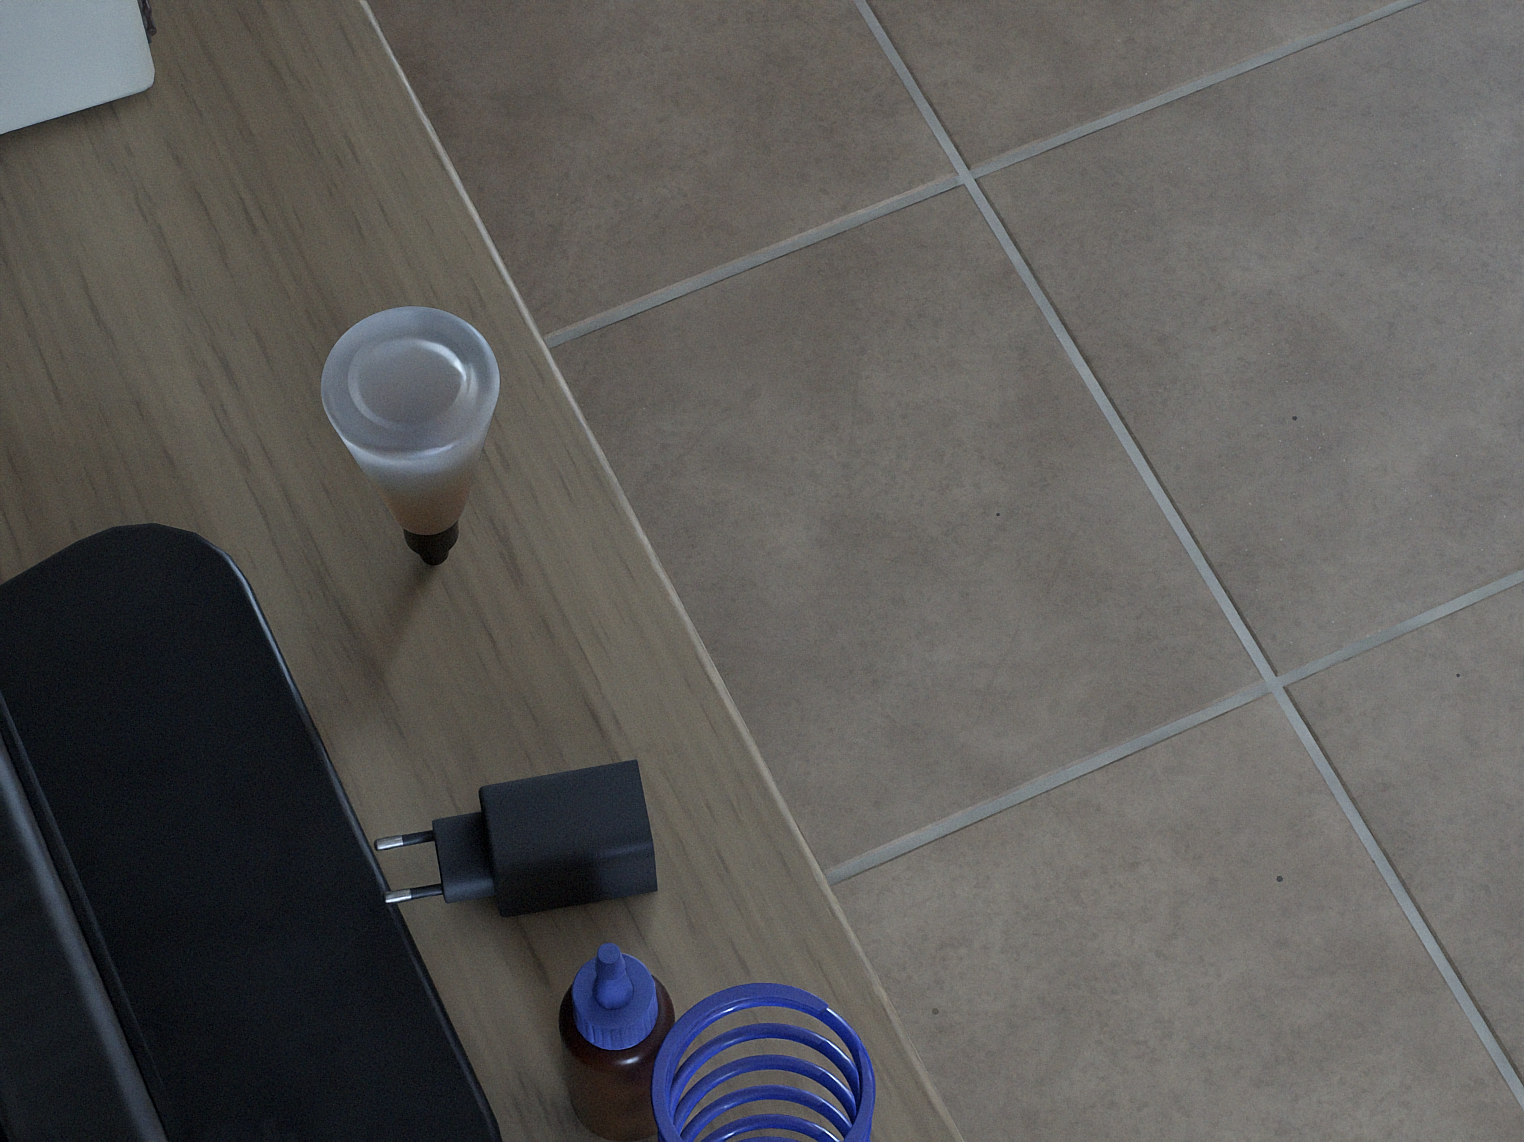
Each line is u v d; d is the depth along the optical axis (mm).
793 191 1909
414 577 1206
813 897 1149
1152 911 1709
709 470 1828
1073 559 1801
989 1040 1679
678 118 1933
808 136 1926
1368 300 1873
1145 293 1876
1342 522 1810
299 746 1163
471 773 1171
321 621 1199
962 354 1860
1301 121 1928
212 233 1274
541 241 1896
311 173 1285
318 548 1212
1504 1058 1674
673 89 1942
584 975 1047
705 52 1954
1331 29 1959
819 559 1803
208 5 1322
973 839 1728
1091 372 1855
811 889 1150
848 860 1724
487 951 1141
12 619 1187
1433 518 1810
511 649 1193
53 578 1194
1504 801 1735
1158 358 1857
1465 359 1855
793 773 1746
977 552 1804
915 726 1758
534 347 1249
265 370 1246
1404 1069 1670
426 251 1269
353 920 1134
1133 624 1783
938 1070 1672
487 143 1926
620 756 1174
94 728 1167
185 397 1241
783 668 1774
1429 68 1944
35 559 1211
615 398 1849
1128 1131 1657
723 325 1870
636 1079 1062
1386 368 1853
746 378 1854
